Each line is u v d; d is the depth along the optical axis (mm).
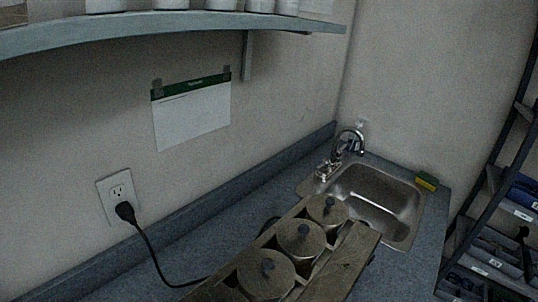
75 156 341
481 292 779
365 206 1012
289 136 895
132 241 477
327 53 885
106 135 377
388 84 971
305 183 864
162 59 410
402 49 886
